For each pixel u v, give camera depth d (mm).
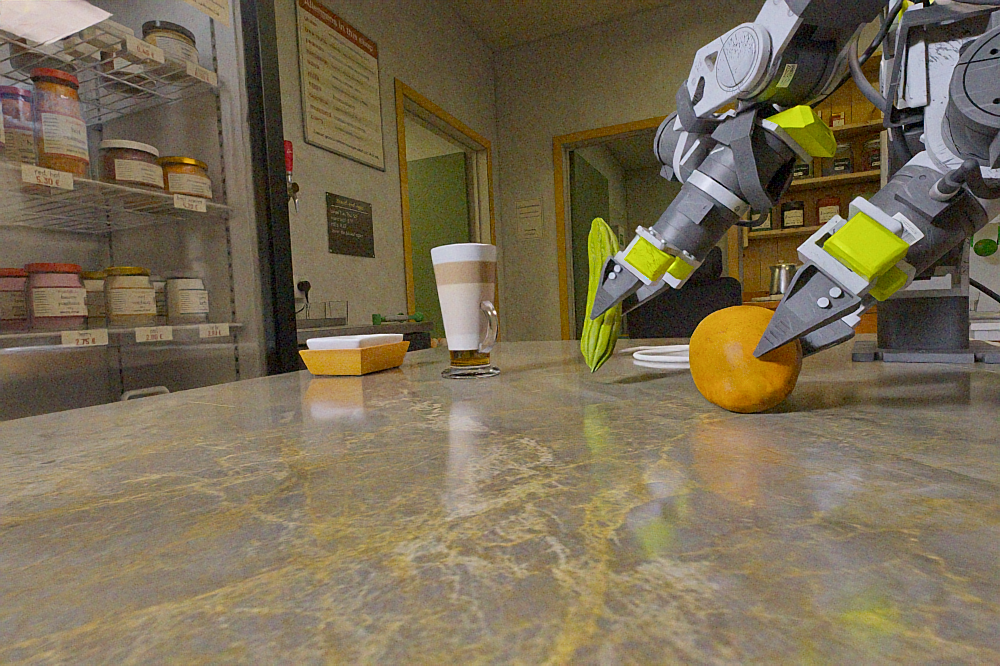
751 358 326
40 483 263
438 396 472
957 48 291
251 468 270
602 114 3458
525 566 153
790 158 421
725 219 435
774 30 363
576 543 166
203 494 233
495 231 3690
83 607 143
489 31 3470
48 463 302
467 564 156
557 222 3612
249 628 129
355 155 2278
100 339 821
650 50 3314
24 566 171
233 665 116
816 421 311
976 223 301
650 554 157
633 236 6481
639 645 116
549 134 3611
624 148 5557
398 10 2638
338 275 2168
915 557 148
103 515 213
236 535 186
